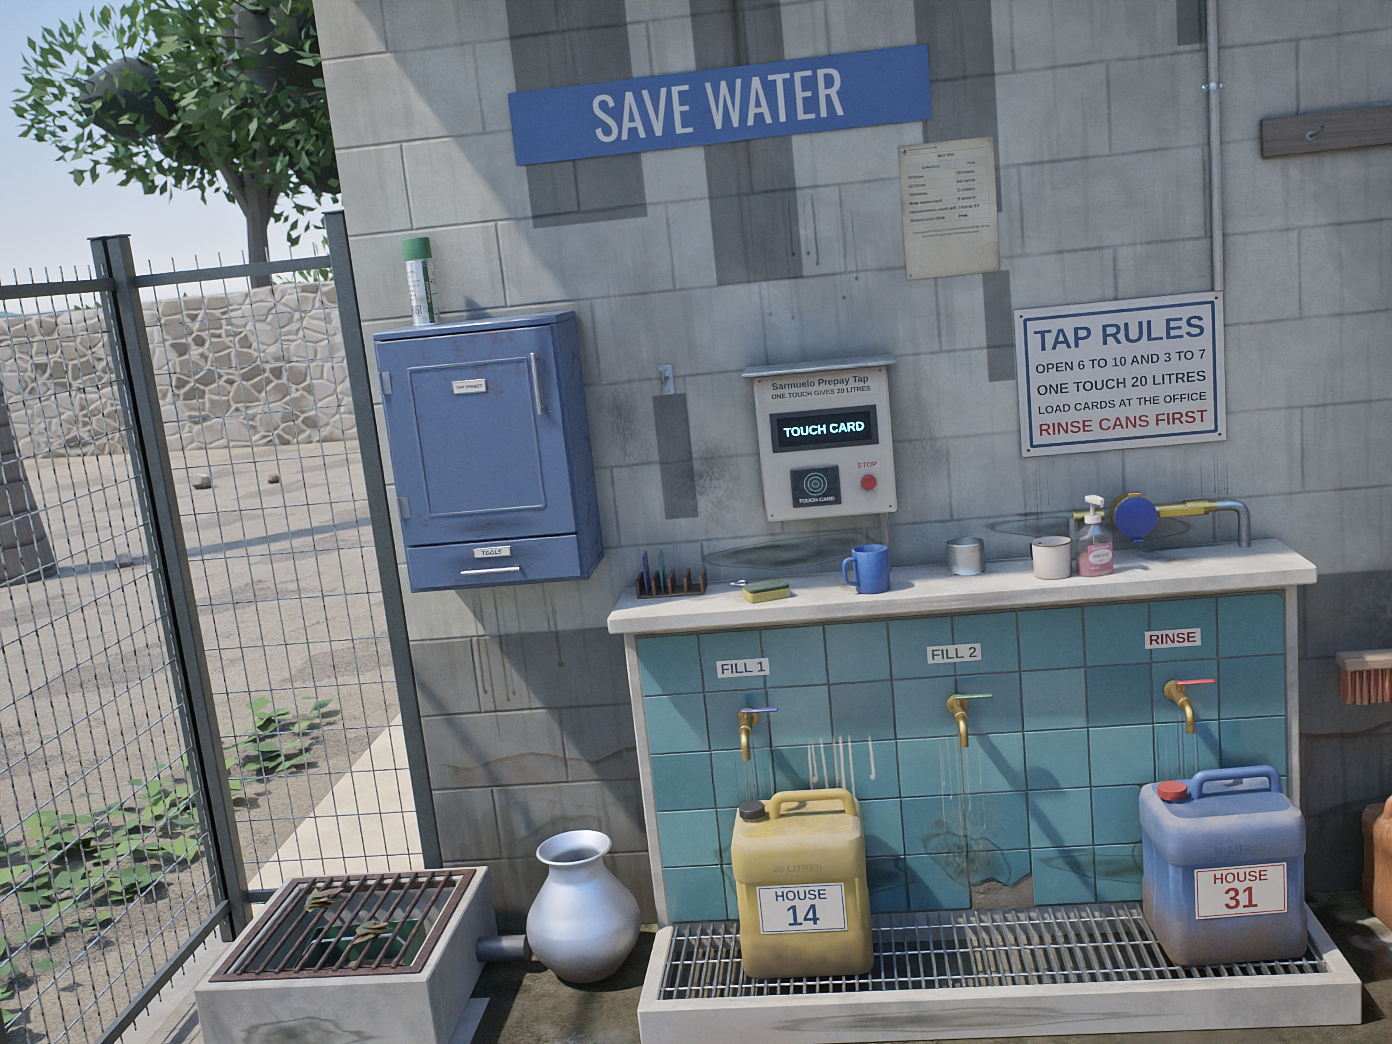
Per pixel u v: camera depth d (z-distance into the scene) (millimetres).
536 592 3326
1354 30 2889
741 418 3188
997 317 3084
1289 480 3099
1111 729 3049
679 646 3104
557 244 3143
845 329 3122
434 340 2972
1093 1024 2820
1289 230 2986
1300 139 2928
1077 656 3021
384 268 3193
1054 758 3076
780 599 3041
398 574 3359
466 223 3153
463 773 3445
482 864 3494
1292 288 3011
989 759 3091
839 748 3119
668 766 3168
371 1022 2969
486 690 3392
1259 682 2995
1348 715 3200
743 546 3252
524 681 3377
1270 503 3114
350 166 3150
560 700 3379
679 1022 2910
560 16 3036
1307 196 2968
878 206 3058
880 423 3030
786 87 3017
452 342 2969
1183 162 2977
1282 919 2823
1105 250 3031
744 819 3009
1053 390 3098
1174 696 2963
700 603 3078
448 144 3119
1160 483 3128
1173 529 3147
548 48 3053
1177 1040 2778
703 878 3219
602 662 3348
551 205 3126
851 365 2969
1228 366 3059
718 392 3180
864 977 3076
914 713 3085
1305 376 3048
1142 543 3161
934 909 3181
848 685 3085
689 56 3028
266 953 3234
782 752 3134
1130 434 3103
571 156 3093
